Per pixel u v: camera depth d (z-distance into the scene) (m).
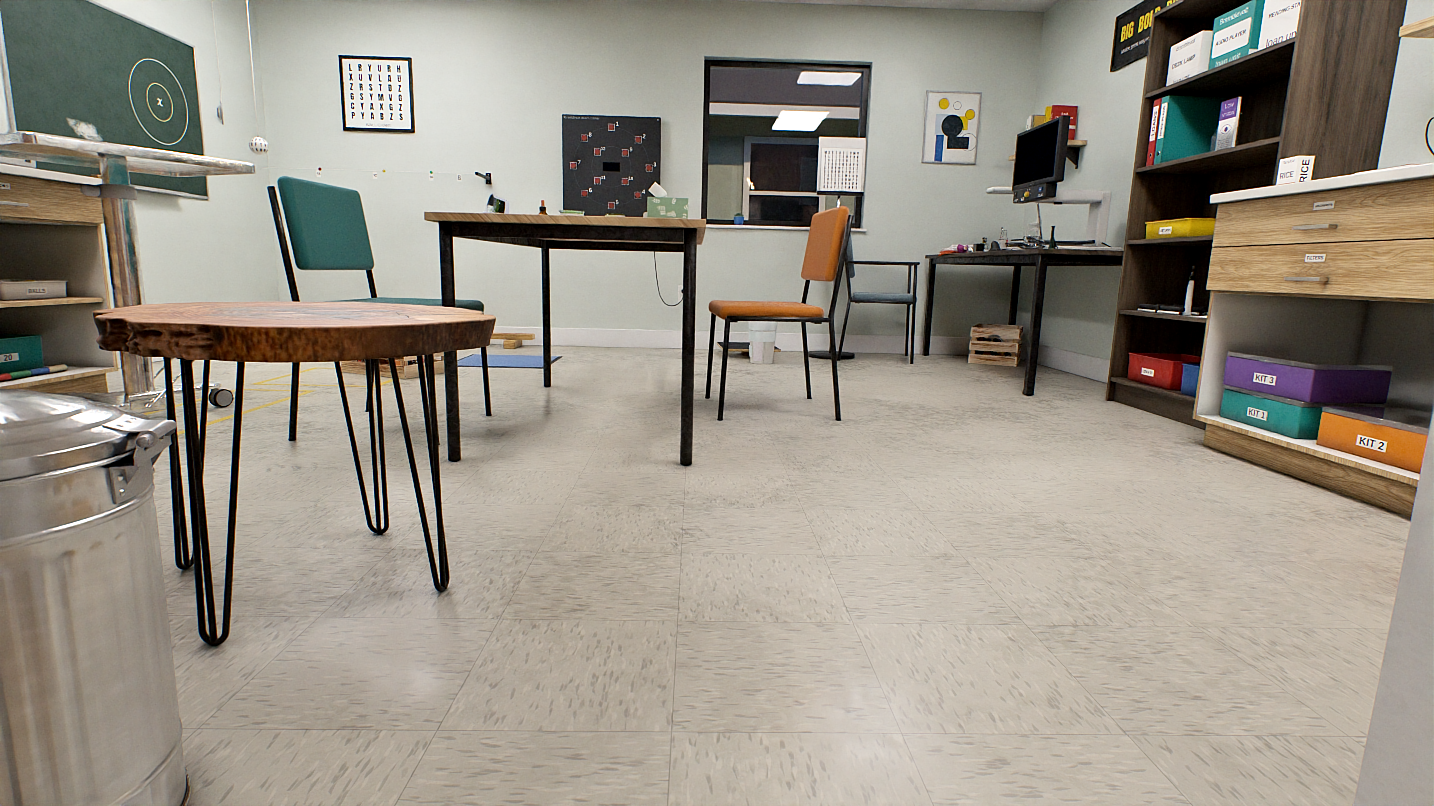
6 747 0.626
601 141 5.170
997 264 5.318
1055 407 3.410
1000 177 5.339
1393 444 1.975
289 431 2.418
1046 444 2.651
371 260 2.758
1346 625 1.302
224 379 3.592
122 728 0.704
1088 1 4.559
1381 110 2.559
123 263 2.550
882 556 1.564
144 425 0.725
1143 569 1.530
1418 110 2.451
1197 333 3.494
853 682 1.081
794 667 1.117
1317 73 2.531
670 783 0.859
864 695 1.048
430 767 0.876
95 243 3.034
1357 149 2.581
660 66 5.143
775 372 4.338
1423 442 1.894
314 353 1.016
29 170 2.655
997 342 4.942
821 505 1.894
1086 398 3.689
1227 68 2.872
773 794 0.845
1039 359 5.079
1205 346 2.626
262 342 1.000
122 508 0.695
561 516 1.761
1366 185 1.986
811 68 5.252
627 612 1.281
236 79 4.816
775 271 5.417
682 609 1.297
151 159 2.506
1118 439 2.764
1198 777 0.893
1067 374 4.586
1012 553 1.600
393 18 5.043
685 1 5.073
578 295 5.411
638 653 1.146
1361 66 2.531
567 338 5.450
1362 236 1.993
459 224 2.098
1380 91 2.548
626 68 5.140
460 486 1.976
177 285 4.307
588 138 5.164
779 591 1.380
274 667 1.081
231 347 1.004
